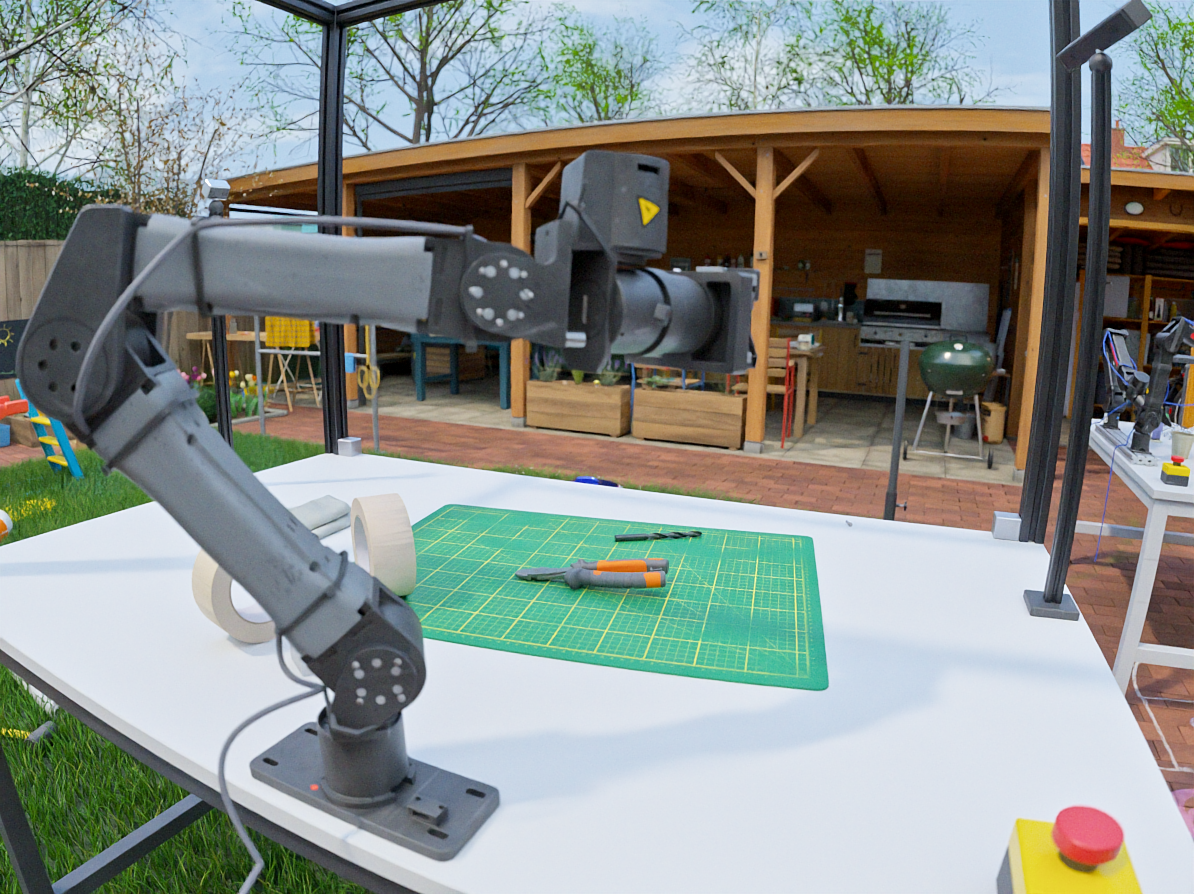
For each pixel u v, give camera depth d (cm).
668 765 52.4
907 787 48.7
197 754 49.4
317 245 38.0
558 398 607.5
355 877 44.7
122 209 32.9
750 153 599.0
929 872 39.9
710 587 86.4
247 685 60.2
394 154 618.8
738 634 73.9
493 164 596.0
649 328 45.3
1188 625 237.2
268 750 49.6
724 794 48.9
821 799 48.0
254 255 36.9
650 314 44.9
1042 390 98.1
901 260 848.7
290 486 127.1
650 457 522.8
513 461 502.0
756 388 533.1
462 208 967.1
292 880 126.5
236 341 822.4
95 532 96.7
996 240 795.8
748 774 51.2
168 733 51.4
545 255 43.7
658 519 113.8
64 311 32.8
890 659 68.5
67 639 64.1
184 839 128.1
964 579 88.8
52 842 117.7
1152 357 704.9
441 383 929.1
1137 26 57.6
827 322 837.6
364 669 42.2
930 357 503.5
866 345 825.7
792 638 73.0
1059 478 473.6
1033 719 56.3
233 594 79.5
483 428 622.4
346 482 131.2
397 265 39.2
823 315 901.2
